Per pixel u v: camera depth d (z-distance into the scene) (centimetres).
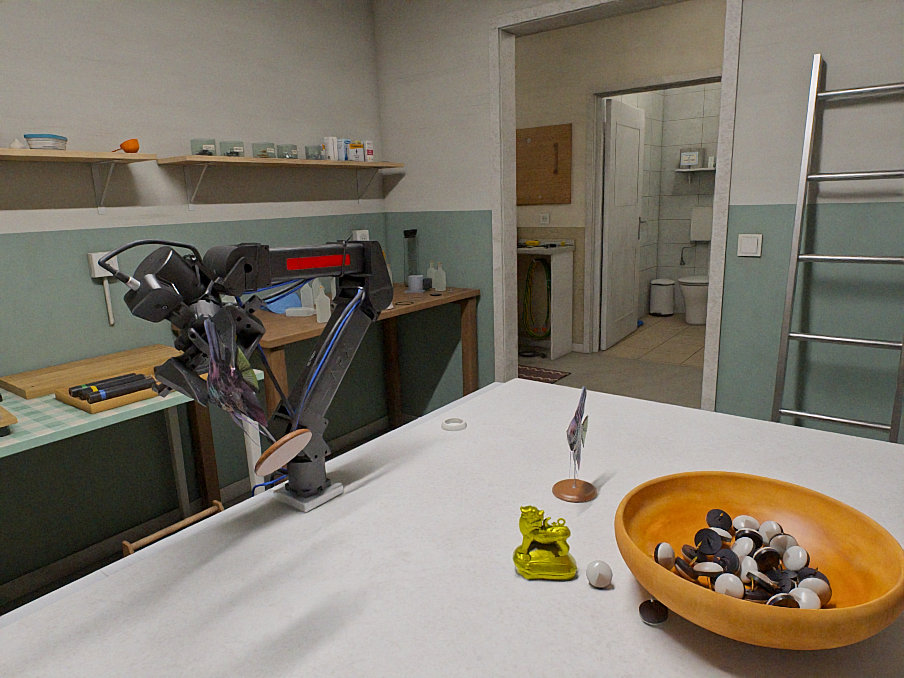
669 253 653.3
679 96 615.8
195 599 74.2
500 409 136.8
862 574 66.6
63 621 71.1
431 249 321.4
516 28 271.3
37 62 198.5
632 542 66.3
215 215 254.9
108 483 231.6
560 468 106.2
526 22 263.8
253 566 80.6
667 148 633.0
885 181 199.3
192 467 259.1
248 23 257.4
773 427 121.1
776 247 222.5
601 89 455.2
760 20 211.4
